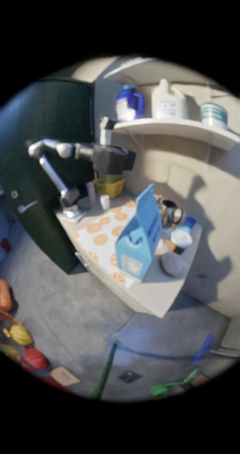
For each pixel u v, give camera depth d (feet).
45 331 1.543
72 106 0.912
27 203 1.495
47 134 1.070
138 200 0.365
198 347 1.065
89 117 1.504
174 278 0.935
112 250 1.221
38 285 2.961
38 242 2.062
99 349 1.537
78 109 1.103
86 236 1.384
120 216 1.717
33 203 1.516
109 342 1.797
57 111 0.767
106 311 2.680
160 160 1.491
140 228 0.472
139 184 2.144
